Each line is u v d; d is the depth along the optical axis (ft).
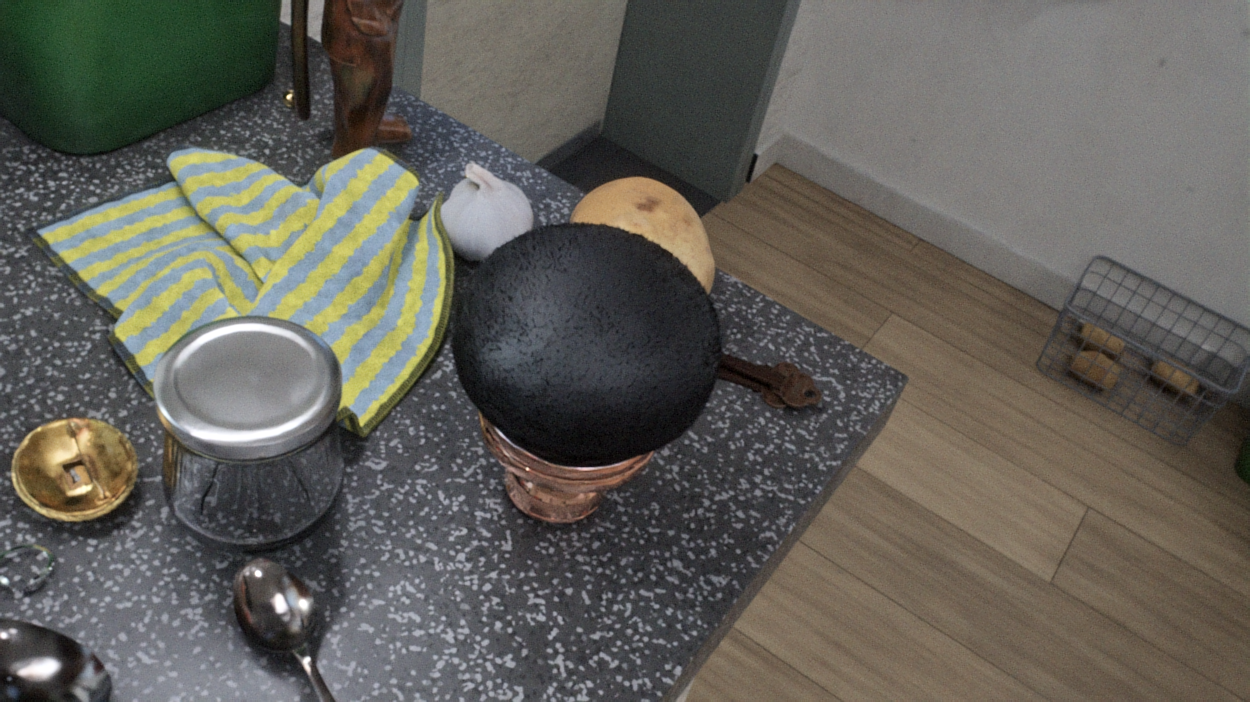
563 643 1.561
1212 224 6.495
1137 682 5.367
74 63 1.950
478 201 1.987
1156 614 5.673
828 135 7.602
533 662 1.533
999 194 7.130
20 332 1.785
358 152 2.045
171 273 1.803
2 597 1.472
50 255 1.901
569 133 7.370
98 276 1.883
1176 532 6.085
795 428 1.919
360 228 1.934
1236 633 5.673
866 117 7.380
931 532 5.802
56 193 2.021
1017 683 5.252
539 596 1.607
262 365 1.473
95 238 1.946
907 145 7.316
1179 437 6.617
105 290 1.855
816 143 7.684
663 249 1.540
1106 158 6.646
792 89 7.518
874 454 6.117
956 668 5.254
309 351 1.503
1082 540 5.935
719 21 6.825
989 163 7.065
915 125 7.216
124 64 2.017
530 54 6.439
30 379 1.724
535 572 1.634
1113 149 6.598
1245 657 5.577
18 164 2.058
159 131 2.182
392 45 2.007
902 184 7.475
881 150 7.437
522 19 6.185
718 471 1.824
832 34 7.225
